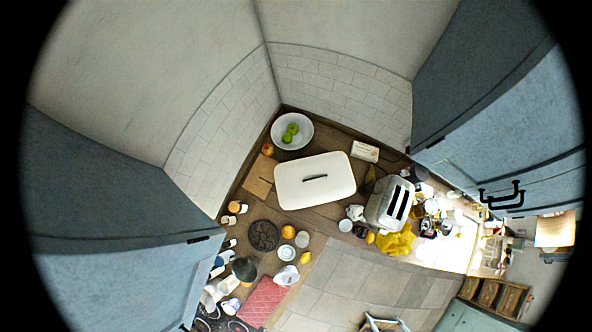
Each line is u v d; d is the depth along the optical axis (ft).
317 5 0.840
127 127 0.550
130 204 0.328
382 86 1.424
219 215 2.279
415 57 0.872
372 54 1.131
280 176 1.977
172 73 0.740
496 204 0.486
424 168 1.741
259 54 1.563
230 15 0.844
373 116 1.997
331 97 2.091
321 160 2.008
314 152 2.690
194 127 1.235
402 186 1.766
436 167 0.766
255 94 1.976
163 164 1.015
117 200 0.268
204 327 1.494
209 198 1.912
